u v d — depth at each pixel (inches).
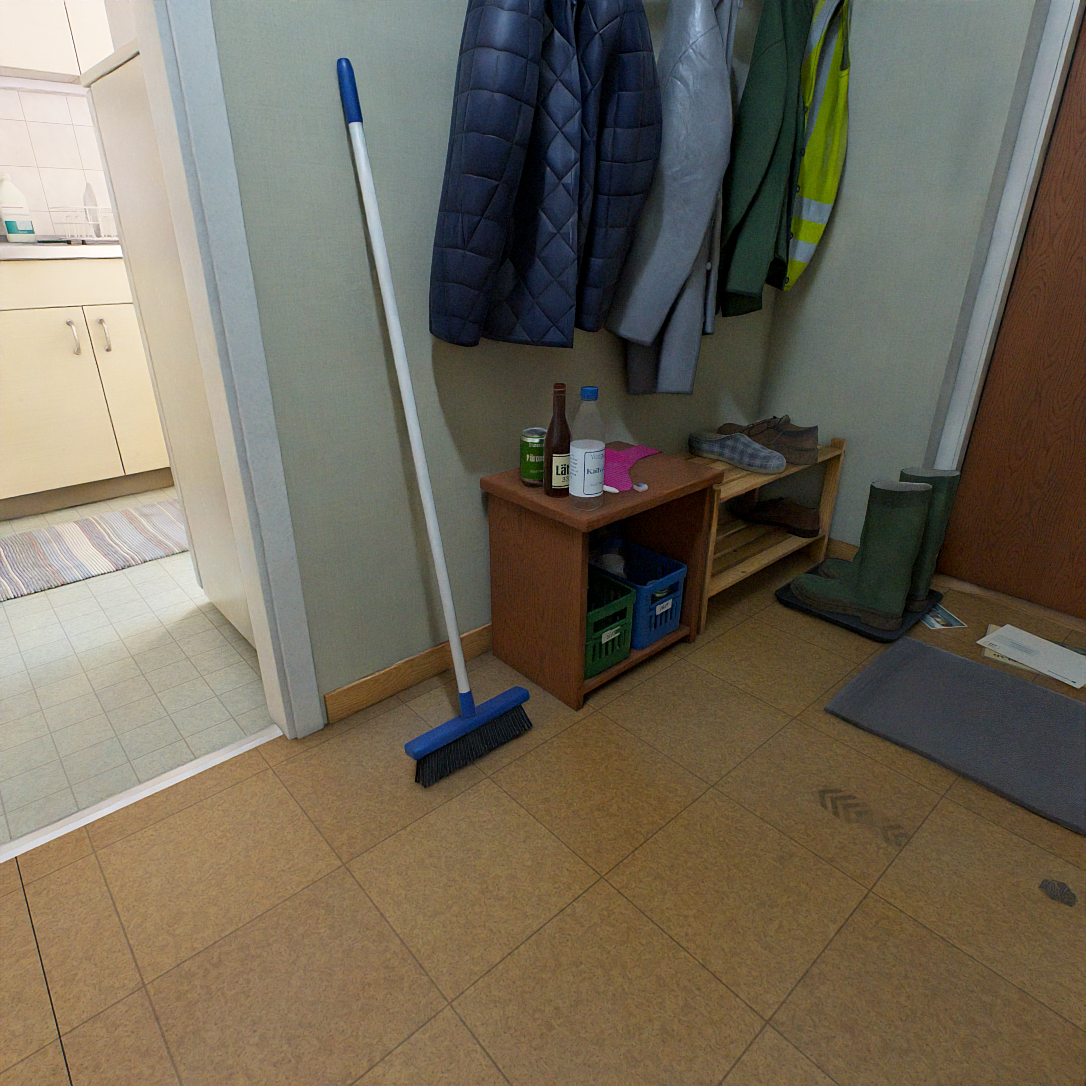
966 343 71.95
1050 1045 34.88
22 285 87.64
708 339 76.08
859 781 51.55
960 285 67.73
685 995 37.07
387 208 47.16
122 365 97.68
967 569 79.85
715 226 61.14
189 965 38.46
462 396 56.25
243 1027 35.49
